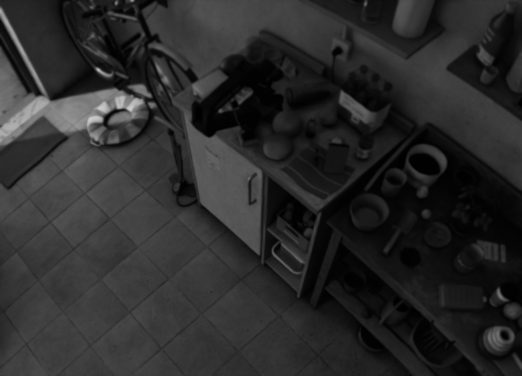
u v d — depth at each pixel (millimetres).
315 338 2357
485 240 1457
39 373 2626
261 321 2439
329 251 1810
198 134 1952
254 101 1710
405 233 1490
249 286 2505
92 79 3198
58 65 3007
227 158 1902
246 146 1700
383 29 1190
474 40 1107
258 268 2521
